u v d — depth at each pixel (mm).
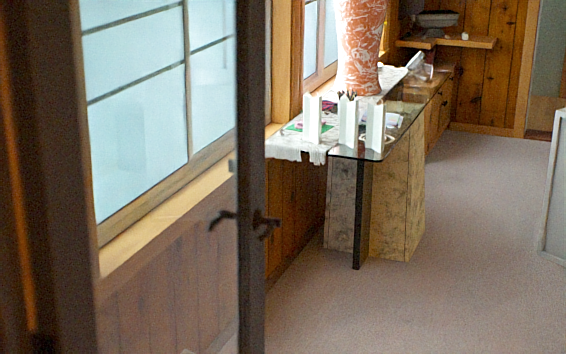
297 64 3678
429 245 4217
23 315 1324
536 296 3728
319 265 3989
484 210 4659
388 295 3718
